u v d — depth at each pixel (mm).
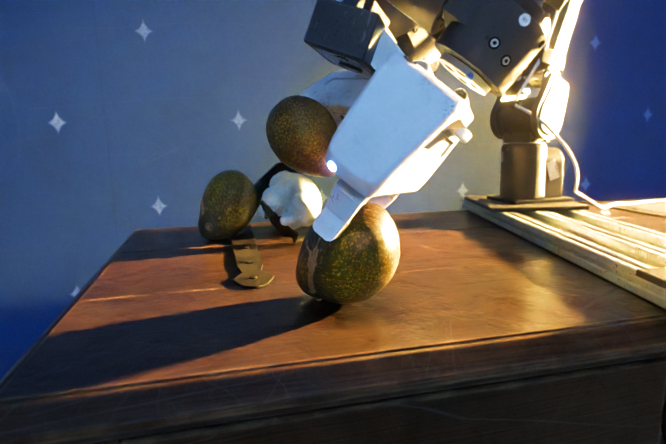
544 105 680
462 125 292
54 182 736
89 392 259
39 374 278
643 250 450
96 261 768
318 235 347
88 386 263
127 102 741
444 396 314
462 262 500
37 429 243
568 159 939
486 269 471
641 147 973
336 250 335
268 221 822
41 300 759
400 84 257
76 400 254
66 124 726
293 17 777
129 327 345
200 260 532
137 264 521
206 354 299
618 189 977
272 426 289
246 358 292
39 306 760
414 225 707
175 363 288
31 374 278
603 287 410
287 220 586
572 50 902
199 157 779
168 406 259
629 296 386
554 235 522
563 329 327
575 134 933
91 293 425
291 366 284
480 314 355
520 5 297
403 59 265
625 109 950
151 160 763
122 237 771
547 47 707
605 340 324
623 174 974
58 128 725
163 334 331
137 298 407
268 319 354
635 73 942
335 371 284
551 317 346
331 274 341
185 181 780
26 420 245
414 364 294
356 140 260
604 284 417
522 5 297
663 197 1007
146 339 323
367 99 259
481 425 324
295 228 643
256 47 771
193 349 306
